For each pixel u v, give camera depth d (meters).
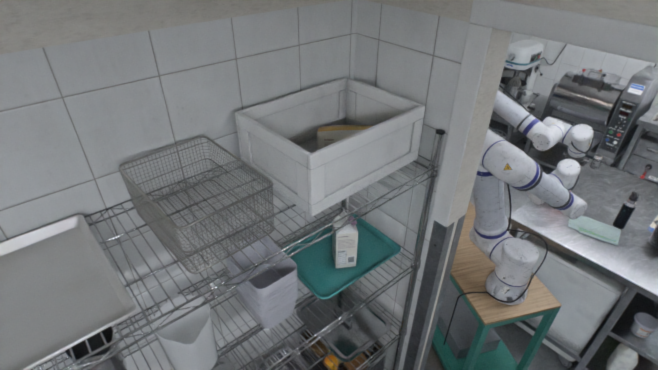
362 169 0.991
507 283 1.877
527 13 0.832
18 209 0.837
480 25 0.921
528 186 1.540
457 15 0.960
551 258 2.211
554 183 1.645
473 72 0.978
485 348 2.345
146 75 0.888
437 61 1.052
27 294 0.736
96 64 0.813
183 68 0.936
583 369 2.253
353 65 1.297
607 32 0.737
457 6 0.951
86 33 0.778
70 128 0.834
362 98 1.208
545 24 0.813
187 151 1.041
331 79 1.261
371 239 1.431
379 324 1.582
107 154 0.909
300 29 1.102
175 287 1.220
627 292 1.901
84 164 0.885
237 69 1.030
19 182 0.816
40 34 0.731
